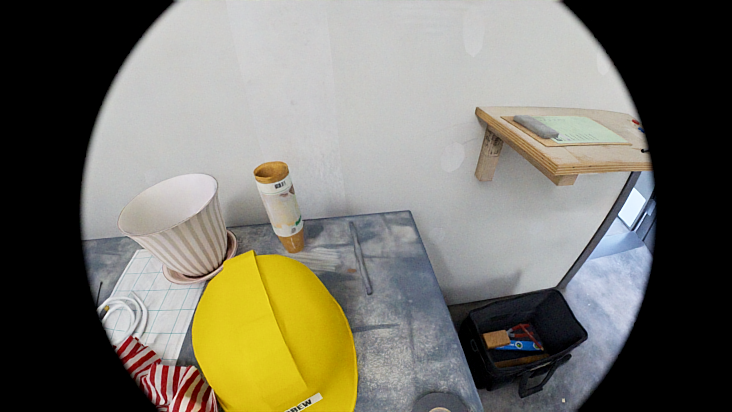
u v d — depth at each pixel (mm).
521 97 586
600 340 991
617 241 1458
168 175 613
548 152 398
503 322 1075
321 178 675
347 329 396
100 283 468
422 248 547
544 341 1010
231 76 491
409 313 431
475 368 890
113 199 631
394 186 719
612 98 596
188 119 533
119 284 477
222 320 274
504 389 898
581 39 493
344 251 547
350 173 676
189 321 420
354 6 439
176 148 571
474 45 502
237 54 466
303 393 270
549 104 602
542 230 927
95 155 537
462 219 836
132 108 492
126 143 540
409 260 523
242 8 415
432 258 954
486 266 1032
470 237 900
